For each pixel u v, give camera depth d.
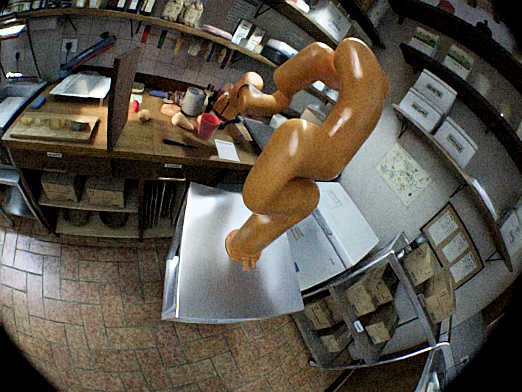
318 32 0.920
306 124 0.261
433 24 0.577
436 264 0.662
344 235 0.889
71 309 0.474
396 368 0.396
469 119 0.544
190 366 0.606
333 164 0.280
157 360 0.551
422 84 0.705
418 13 0.622
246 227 0.451
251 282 0.451
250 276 0.465
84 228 0.846
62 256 0.666
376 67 0.203
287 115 1.572
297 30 1.073
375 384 0.367
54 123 0.395
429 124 0.700
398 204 1.018
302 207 0.344
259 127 1.110
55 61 0.534
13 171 0.358
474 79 0.441
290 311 0.418
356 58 0.215
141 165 0.657
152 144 0.668
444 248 0.636
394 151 1.076
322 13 0.780
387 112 1.121
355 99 0.239
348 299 0.849
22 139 0.290
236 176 0.941
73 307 0.494
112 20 0.590
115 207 0.817
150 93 0.937
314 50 0.319
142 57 0.850
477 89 0.387
